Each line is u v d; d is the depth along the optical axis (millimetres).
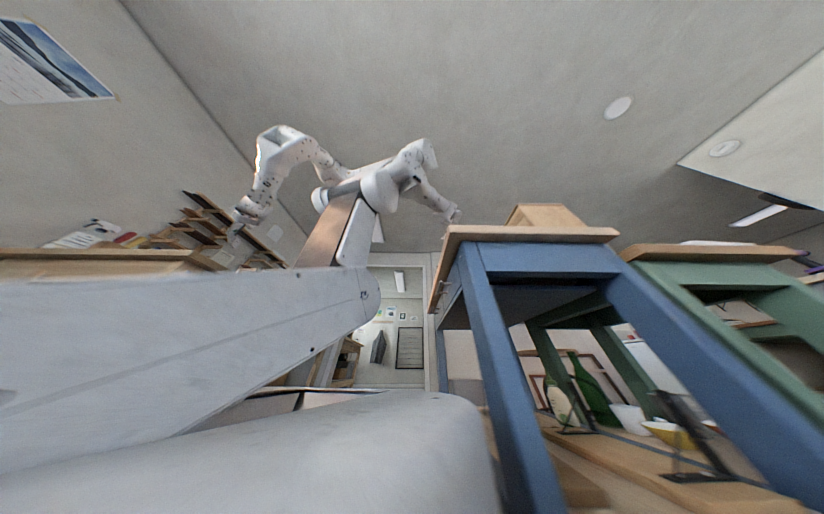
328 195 535
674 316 351
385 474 68
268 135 613
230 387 135
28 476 66
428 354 1940
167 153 1176
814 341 394
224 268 834
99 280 99
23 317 80
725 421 288
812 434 234
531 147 1624
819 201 1126
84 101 879
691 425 294
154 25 1044
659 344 367
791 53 1140
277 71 1206
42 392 80
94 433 87
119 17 976
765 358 300
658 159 1719
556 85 1268
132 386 99
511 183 1941
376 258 2979
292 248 2395
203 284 136
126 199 1014
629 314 419
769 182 1287
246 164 1722
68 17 835
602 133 1528
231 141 1578
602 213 2320
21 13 736
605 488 263
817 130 1136
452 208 782
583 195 2077
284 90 1289
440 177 1879
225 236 1451
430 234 2680
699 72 1213
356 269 322
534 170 1813
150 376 105
